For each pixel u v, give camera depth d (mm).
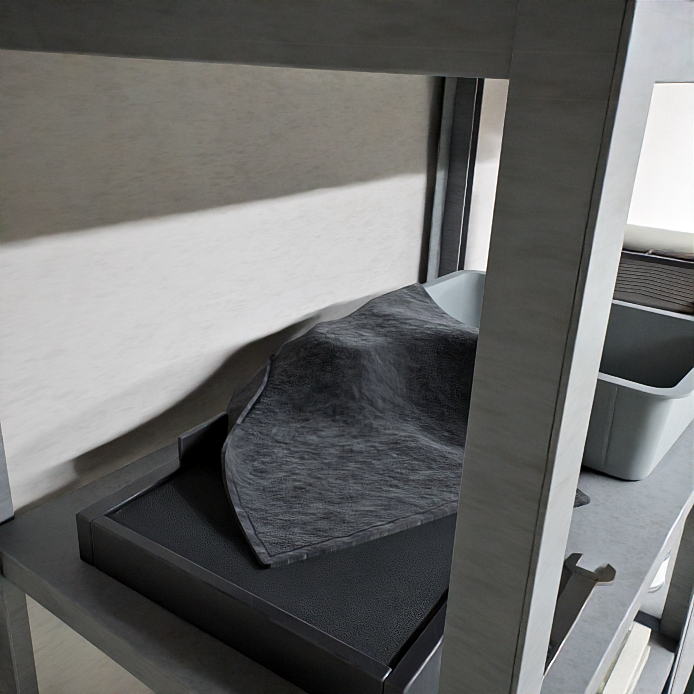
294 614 468
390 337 760
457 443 712
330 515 563
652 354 876
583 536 626
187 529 546
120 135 628
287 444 664
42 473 651
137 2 320
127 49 332
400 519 562
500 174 237
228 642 490
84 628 526
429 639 447
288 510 567
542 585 285
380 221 998
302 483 604
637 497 687
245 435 672
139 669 493
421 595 489
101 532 540
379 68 257
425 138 1039
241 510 555
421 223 1092
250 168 766
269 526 546
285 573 504
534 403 253
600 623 529
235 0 287
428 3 240
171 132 671
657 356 873
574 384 249
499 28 228
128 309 682
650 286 1229
